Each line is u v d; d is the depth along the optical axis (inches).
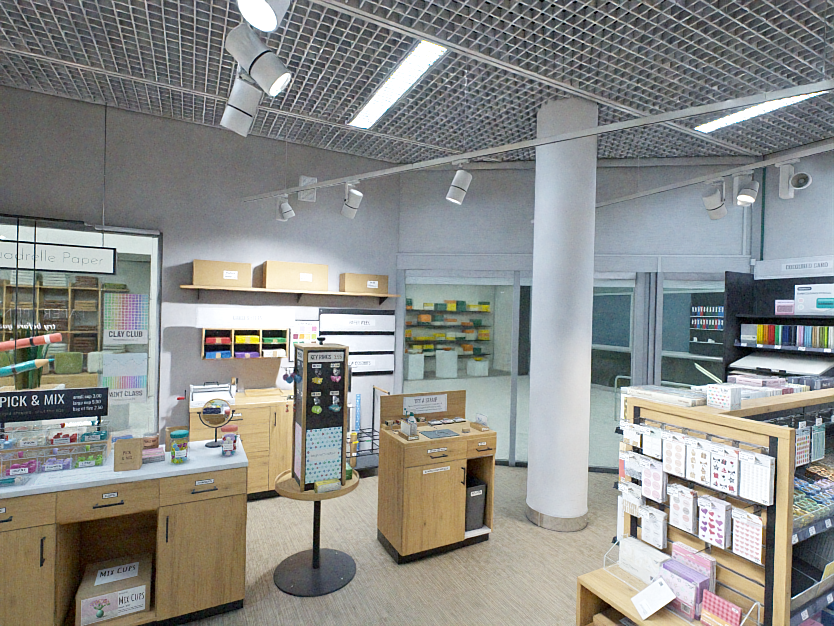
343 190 193.78
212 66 128.29
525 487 176.31
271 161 179.49
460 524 126.21
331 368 111.99
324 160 189.63
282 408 160.03
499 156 193.76
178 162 164.10
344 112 154.55
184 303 165.78
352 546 128.85
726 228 187.03
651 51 116.55
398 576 114.78
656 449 78.00
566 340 140.66
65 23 109.83
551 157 143.04
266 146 178.50
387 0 100.71
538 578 115.44
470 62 122.64
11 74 134.51
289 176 182.91
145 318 158.50
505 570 118.68
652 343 191.21
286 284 173.57
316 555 115.28
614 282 195.29
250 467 155.25
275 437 159.06
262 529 137.46
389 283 204.78
